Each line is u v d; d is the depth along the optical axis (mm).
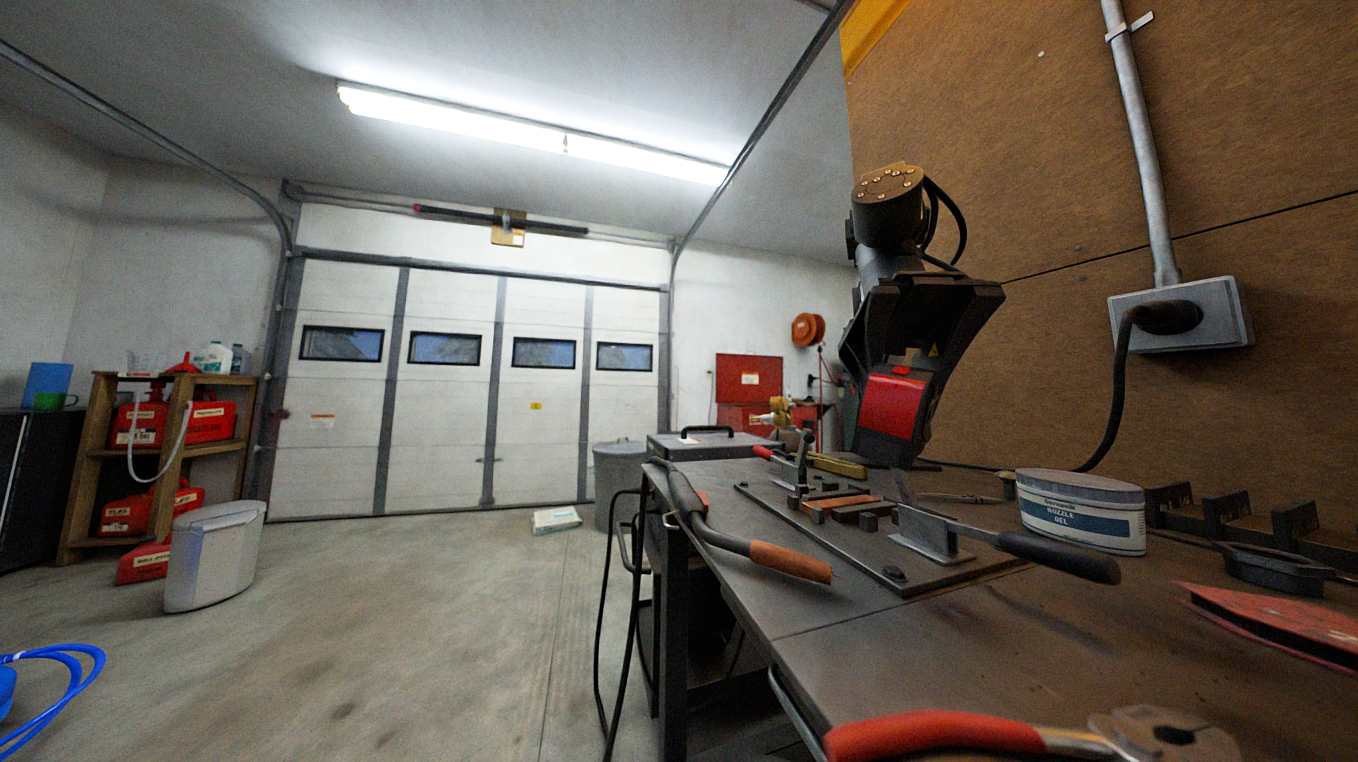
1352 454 313
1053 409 546
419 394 2236
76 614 1102
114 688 839
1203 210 405
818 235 2935
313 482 2004
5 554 1286
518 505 2340
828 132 1750
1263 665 163
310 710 813
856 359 284
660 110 1639
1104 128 494
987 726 128
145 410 1545
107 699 808
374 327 2200
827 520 358
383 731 771
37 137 1633
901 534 309
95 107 1211
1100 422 490
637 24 1236
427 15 1201
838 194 2310
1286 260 350
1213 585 236
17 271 1597
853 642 187
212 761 686
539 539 1861
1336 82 324
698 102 1587
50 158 1680
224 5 1151
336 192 2260
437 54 1351
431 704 847
